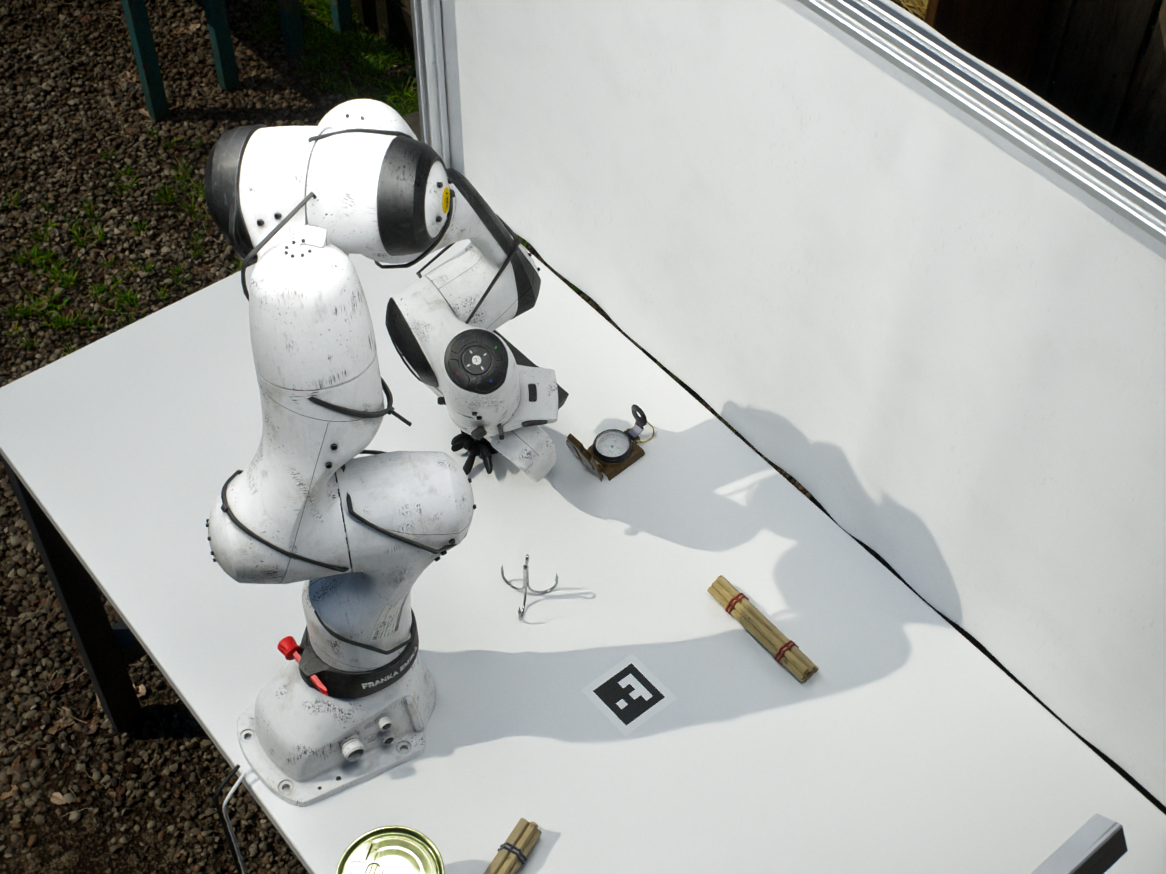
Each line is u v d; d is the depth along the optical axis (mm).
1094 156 1357
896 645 1876
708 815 1729
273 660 1848
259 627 1878
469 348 1723
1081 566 1658
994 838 1716
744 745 1786
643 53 1849
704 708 1816
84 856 2540
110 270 3410
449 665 1848
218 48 3733
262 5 4053
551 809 1730
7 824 2574
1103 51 2266
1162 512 1521
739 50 1706
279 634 1872
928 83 1449
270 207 1393
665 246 2014
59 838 2559
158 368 2147
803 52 1622
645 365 2165
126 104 3779
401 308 1773
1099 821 1252
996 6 2127
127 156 3655
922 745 1789
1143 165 1342
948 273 1607
